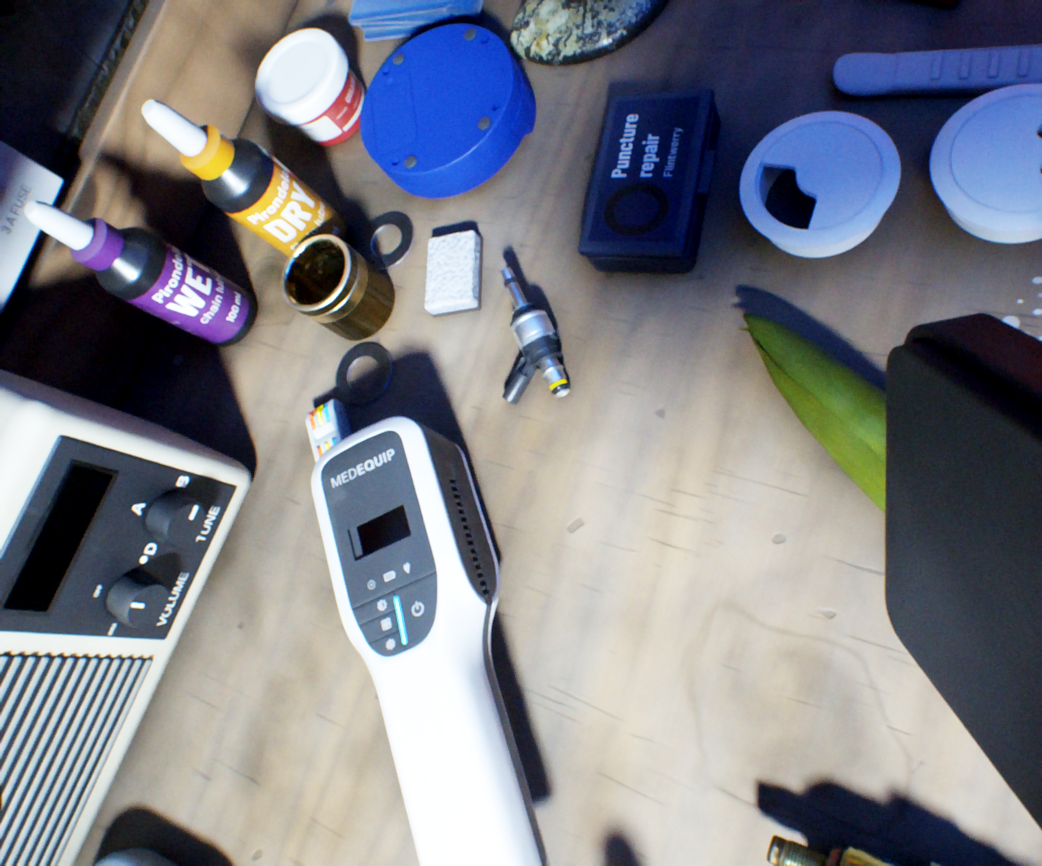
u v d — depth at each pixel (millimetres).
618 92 467
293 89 504
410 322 476
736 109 436
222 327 501
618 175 420
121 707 438
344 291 444
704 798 349
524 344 422
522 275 457
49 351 492
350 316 460
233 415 506
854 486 362
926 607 70
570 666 386
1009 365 57
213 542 460
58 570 380
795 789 337
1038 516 52
